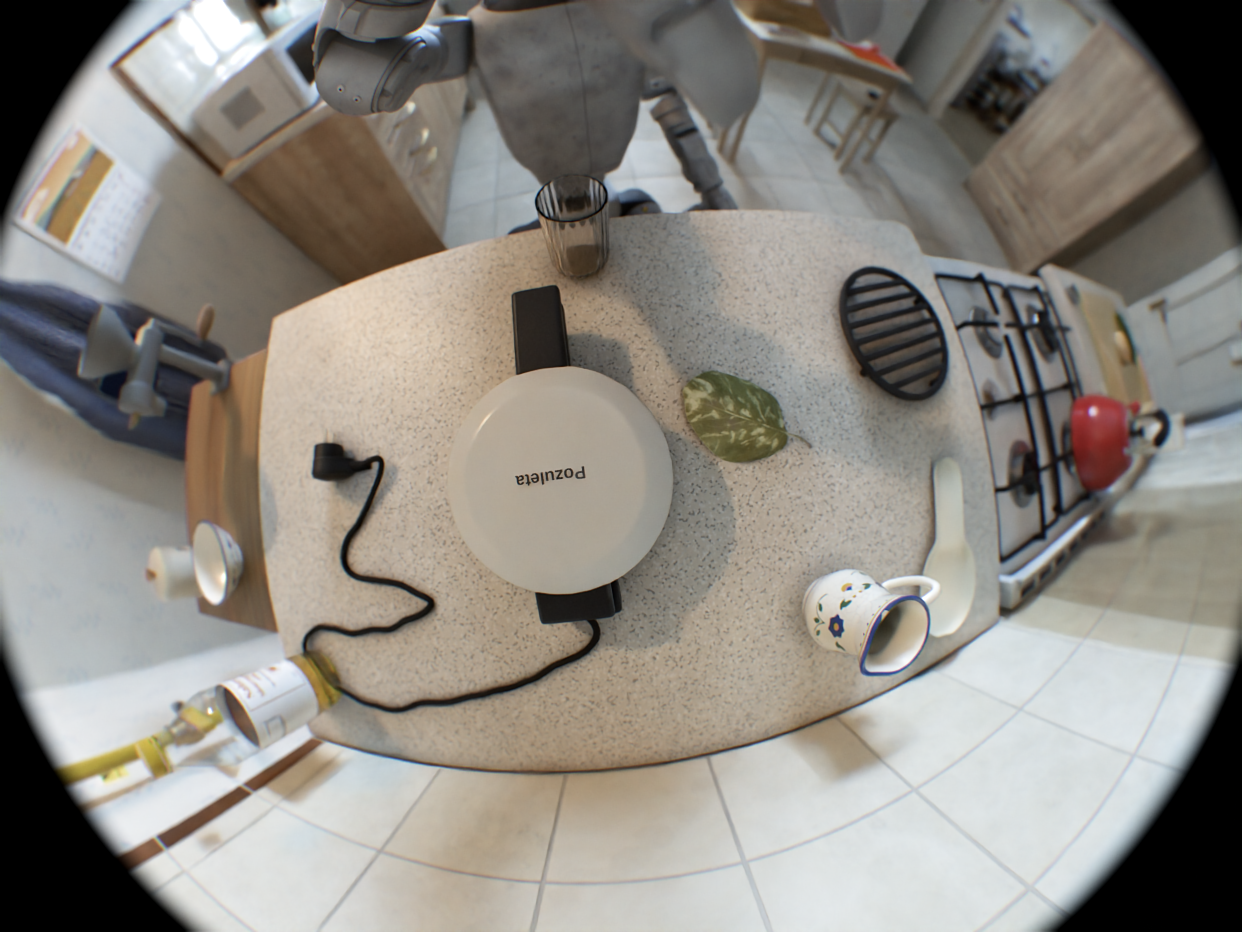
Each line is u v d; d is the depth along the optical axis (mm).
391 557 325
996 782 93
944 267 435
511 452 268
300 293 1013
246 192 602
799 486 337
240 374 363
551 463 265
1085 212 655
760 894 102
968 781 114
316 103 505
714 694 302
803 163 1505
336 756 253
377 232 1069
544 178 436
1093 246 784
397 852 136
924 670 308
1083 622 169
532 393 276
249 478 337
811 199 1454
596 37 236
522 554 256
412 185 959
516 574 259
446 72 225
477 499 263
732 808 202
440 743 288
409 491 336
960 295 427
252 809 103
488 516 261
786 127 1566
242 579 313
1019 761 94
